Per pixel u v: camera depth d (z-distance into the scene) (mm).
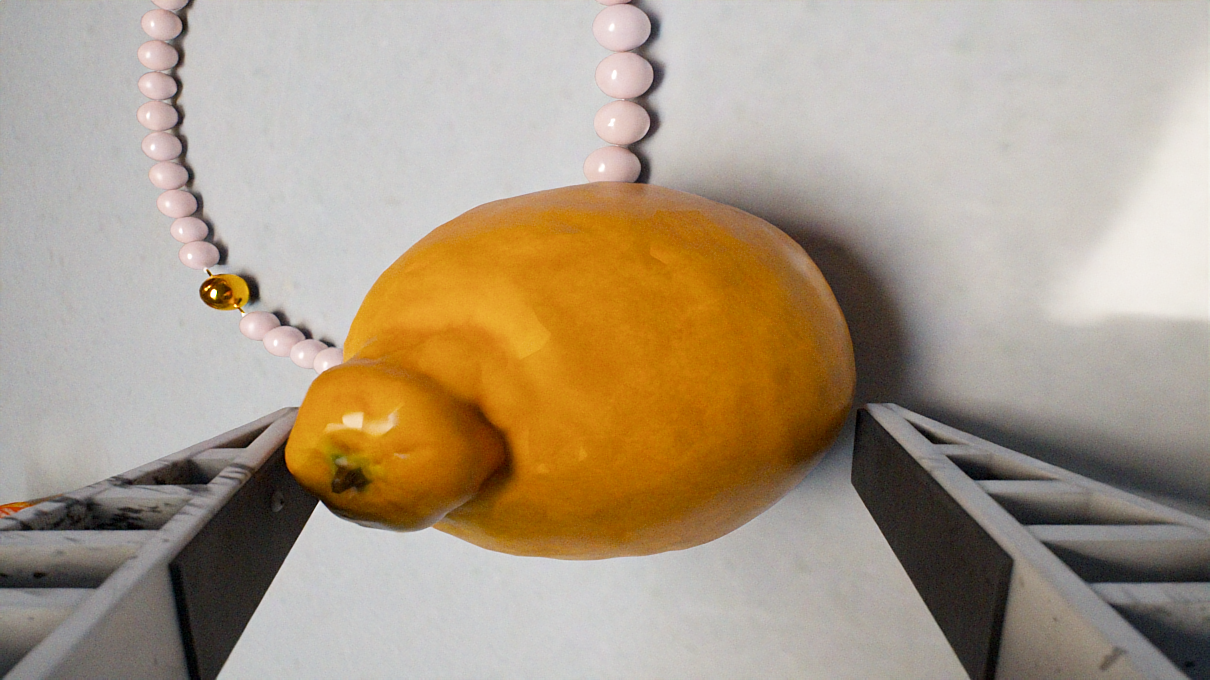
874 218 156
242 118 254
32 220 335
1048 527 100
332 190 237
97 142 300
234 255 266
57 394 345
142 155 286
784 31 160
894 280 156
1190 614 85
